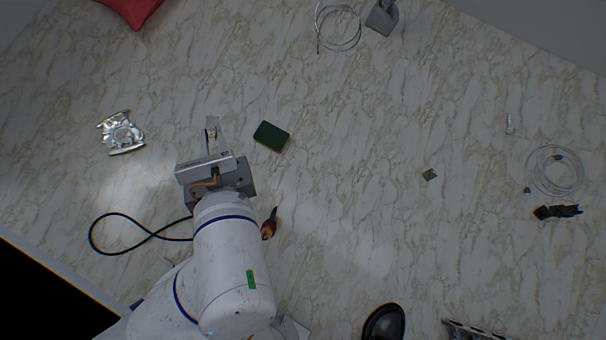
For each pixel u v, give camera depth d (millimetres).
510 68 1091
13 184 1021
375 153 1033
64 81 1093
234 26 1133
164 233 986
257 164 1029
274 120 1059
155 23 1137
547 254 965
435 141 1040
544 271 955
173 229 988
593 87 1075
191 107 1071
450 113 1060
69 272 967
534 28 1057
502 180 1012
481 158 1028
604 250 967
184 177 514
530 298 940
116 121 1052
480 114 1058
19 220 997
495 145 1036
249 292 418
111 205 1005
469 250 969
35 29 1134
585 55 1048
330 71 1094
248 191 582
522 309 934
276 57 1107
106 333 628
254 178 1019
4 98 1081
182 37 1125
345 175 1019
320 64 1100
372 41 1117
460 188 1008
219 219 489
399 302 940
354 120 1057
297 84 1085
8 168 1032
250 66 1100
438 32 1122
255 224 517
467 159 1027
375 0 1150
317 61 1102
